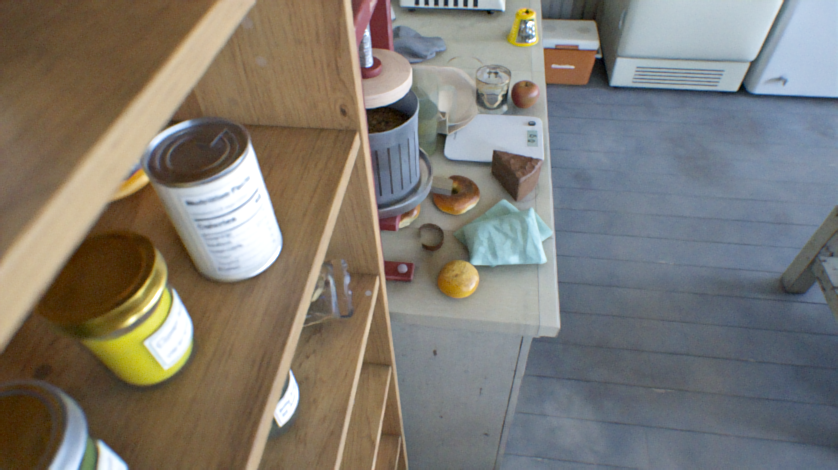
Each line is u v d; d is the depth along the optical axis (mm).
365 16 680
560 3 3253
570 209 2336
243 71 548
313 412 638
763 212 2294
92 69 226
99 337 336
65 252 177
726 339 1886
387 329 885
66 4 269
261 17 501
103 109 205
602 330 1923
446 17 1666
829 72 2692
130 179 499
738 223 2255
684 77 2824
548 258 1005
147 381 377
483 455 1429
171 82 230
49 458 254
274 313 426
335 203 511
